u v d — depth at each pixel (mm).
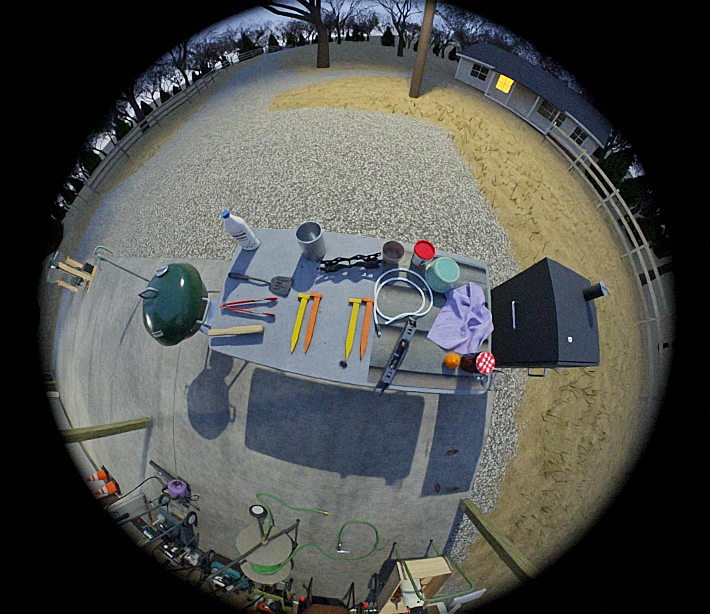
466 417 1262
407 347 672
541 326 512
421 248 679
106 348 1293
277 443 1207
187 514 784
